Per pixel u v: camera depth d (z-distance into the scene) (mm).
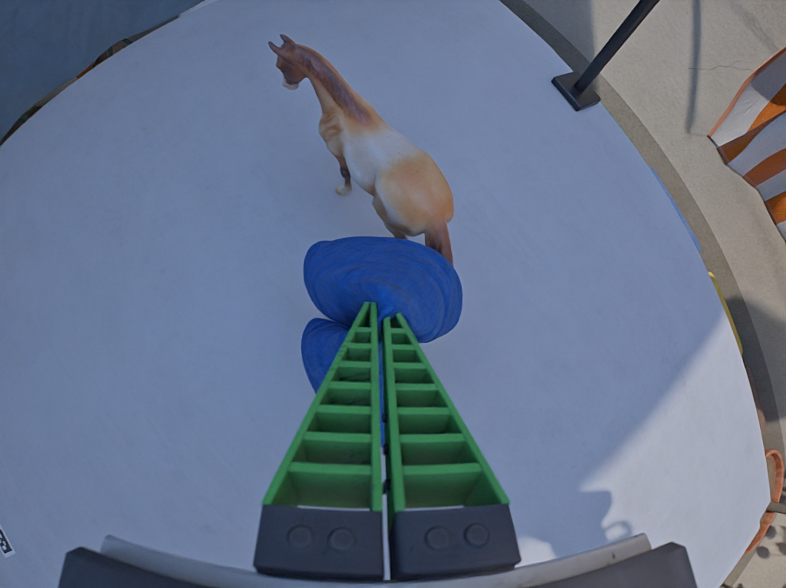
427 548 51
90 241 304
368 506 73
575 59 1063
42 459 250
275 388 304
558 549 301
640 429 336
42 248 293
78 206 308
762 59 451
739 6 408
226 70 360
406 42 397
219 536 269
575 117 406
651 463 330
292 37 380
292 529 51
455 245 348
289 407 302
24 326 274
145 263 309
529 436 321
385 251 191
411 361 103
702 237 1002
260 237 327
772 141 336
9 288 278
